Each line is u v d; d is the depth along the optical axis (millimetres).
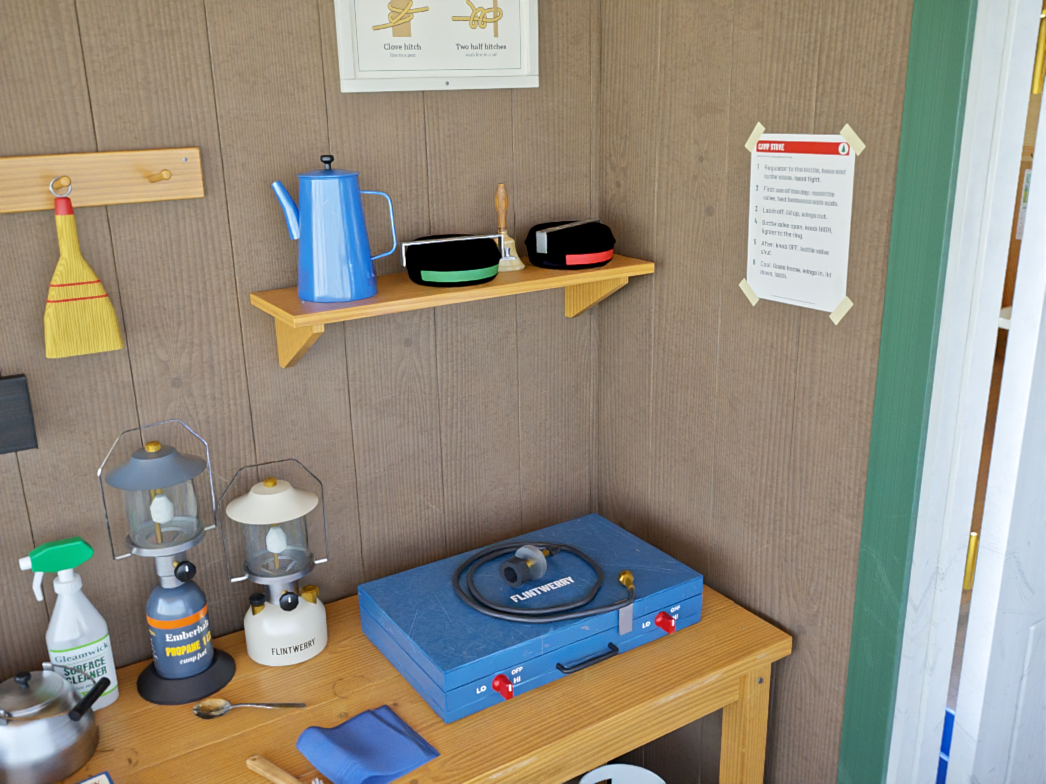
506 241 1822
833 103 1501
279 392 1761
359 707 1585
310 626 1703
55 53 1435
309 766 1451
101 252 1538
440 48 1755
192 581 1636
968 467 1523
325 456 1844
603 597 1701
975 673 1631
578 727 1525
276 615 1688
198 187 1574
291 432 1794
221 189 1614
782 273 1652
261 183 1648
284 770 1420
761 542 1820
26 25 1406
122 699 1619
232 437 1734
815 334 1616
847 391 1582
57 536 1612
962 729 1674
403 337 1871
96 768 1456
